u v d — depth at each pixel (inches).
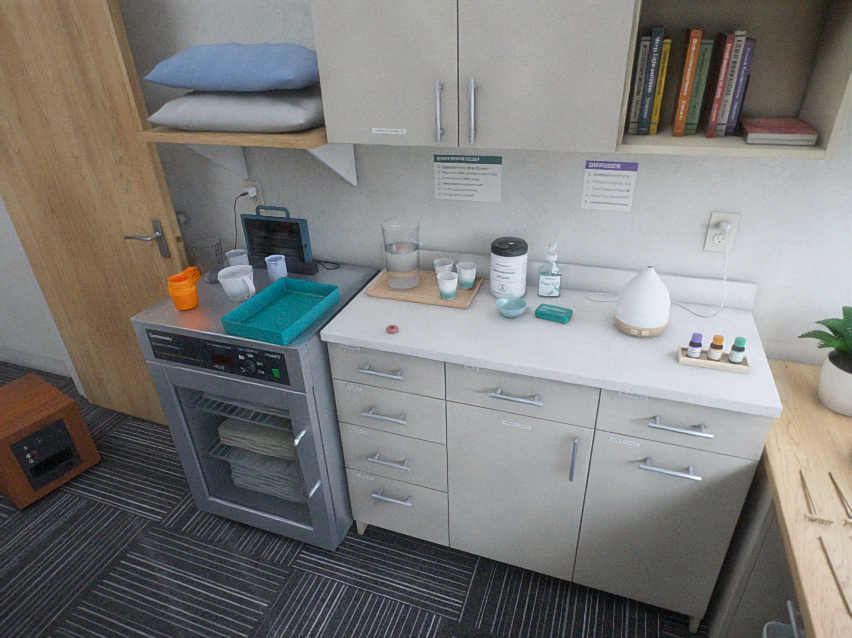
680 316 60.46
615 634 65.28
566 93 46.60
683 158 56.85
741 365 50.54
